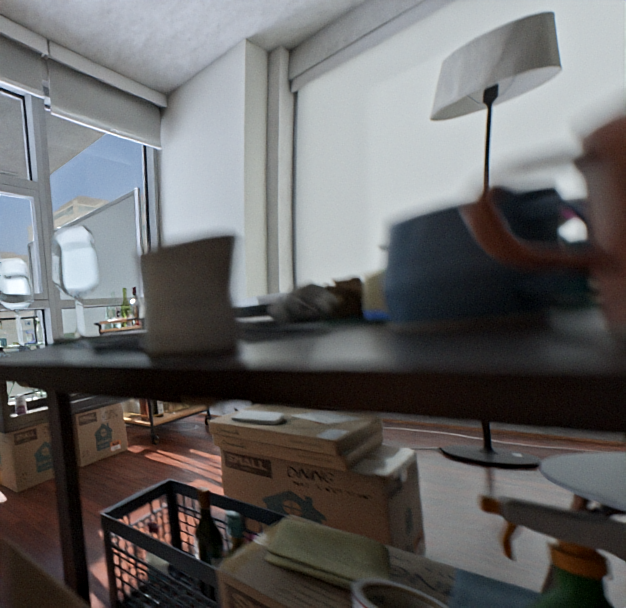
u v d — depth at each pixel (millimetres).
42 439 1965
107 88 2738
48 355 513
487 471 1777
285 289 2886
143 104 2965
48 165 2506
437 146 2350
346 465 1097
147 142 2982
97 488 1832
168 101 3053
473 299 289
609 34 1949
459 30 2272
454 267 291
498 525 1377
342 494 1122
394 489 1087
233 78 2669
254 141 2717
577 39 2009
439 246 296
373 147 2550
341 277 2717
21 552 248
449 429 2339
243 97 2628
